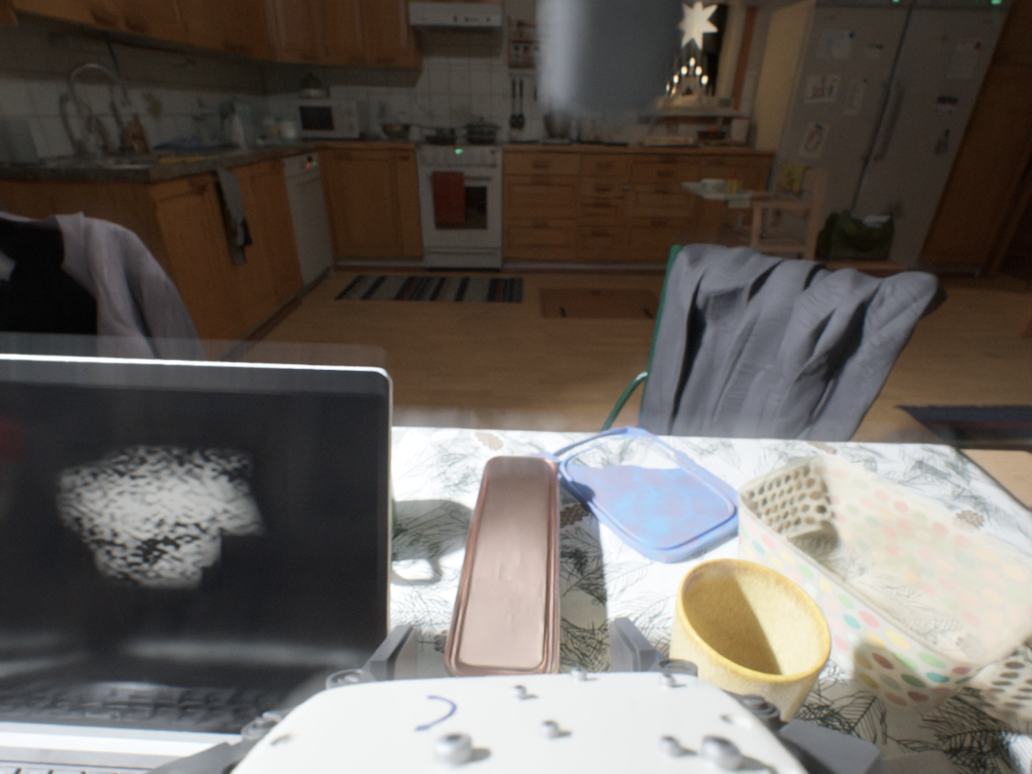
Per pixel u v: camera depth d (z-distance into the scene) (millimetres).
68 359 304
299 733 97
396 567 459
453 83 3945
